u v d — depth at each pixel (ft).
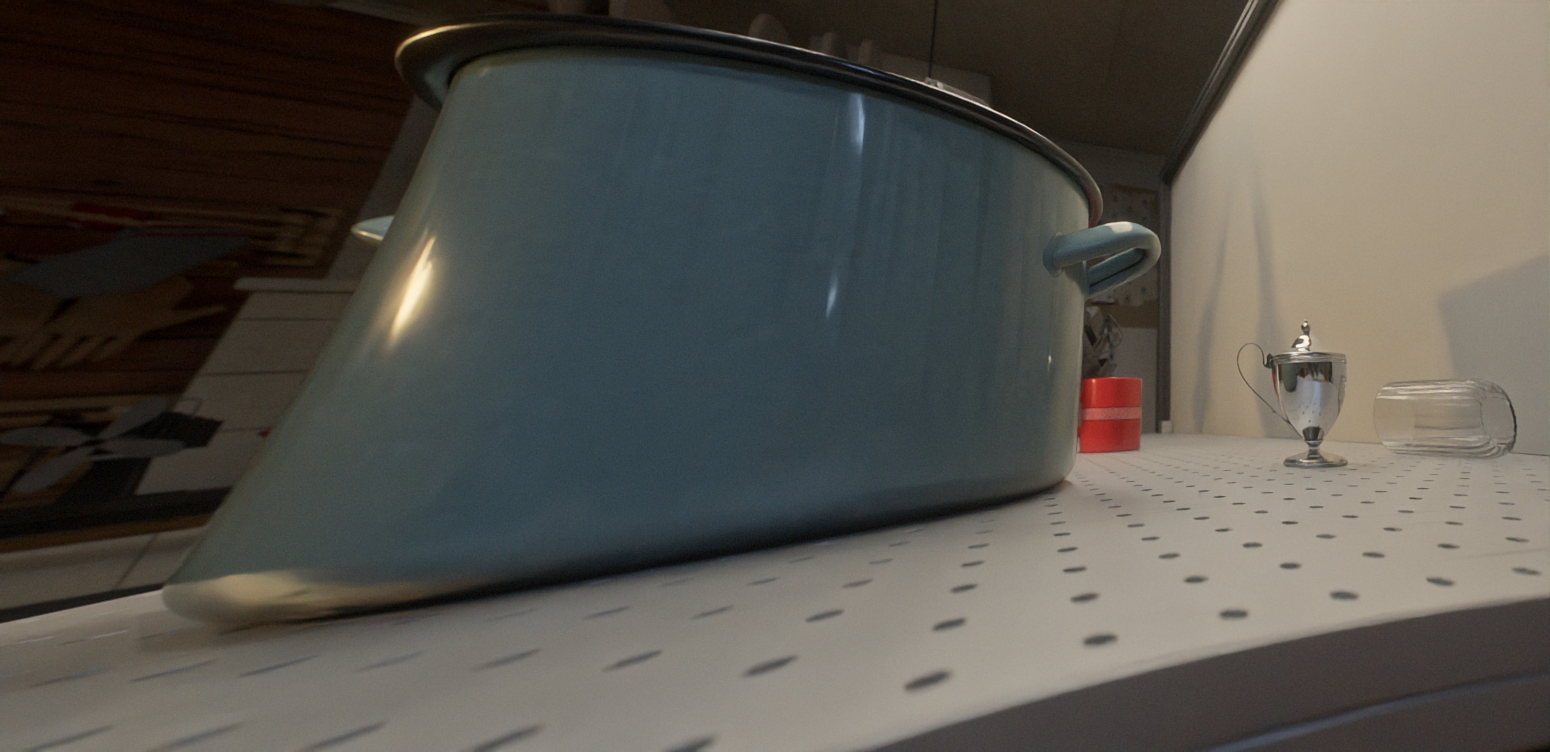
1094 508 0.786
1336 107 2.781
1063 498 0.908
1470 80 1.925
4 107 6.829
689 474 0.642
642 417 0.645
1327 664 0.316
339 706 0.395
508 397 0.641
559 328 0.660
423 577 0.606
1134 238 1.056
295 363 6.443
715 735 0.267
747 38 0.747
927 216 0.818
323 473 0.640
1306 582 0.405
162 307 6.572
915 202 0.812
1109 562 0.482
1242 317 3.818
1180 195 5.765
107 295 6.512
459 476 0.622
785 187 0.740
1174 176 6.085
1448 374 1.917
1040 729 0.262
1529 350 1.623
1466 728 0.341
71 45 7.024
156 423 5.120
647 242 0.690
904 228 0.795
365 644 0.526
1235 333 3.927
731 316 0.687
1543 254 1.602
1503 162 1.761
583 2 5.106
